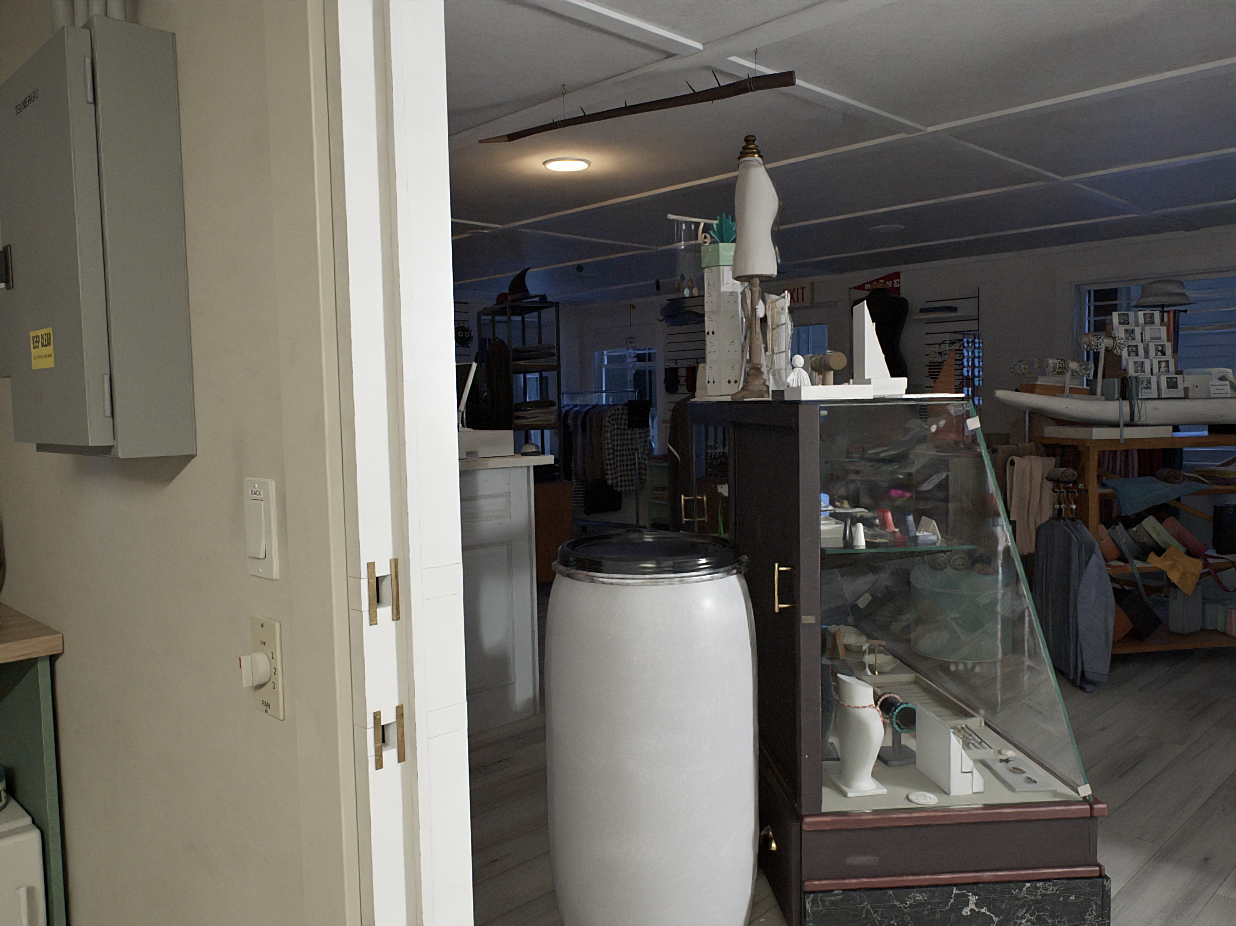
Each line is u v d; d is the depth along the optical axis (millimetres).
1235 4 2409
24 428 1359
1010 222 5435
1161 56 2775
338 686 982
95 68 1147
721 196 4571
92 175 1154
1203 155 3922
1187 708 3967
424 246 1004
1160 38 2632
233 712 1212
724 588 2134
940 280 6948
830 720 2466
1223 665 4571
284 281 1004
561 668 2156
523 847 2853
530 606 4045
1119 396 4349
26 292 1309
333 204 957
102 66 1146
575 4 2290
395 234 970
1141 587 4420
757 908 2485
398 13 959
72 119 1137
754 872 2245
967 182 4380
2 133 1342
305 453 995
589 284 7910
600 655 2080
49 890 1767
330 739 997
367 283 959
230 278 1137
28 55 1642
